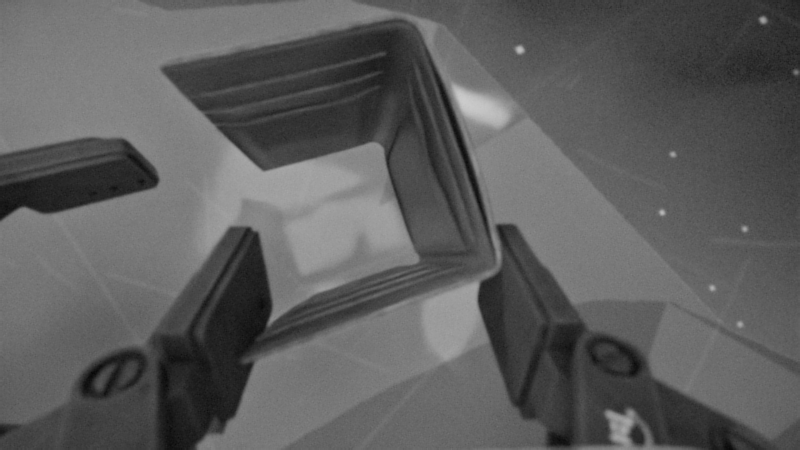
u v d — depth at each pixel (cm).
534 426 27.0
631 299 27.7
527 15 28.7
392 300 9.0
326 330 8.5
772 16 29.2
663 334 27.6
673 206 28.2
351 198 27.6
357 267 27.3
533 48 28.5
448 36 28.4
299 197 27.5
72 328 26.5
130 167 12.4
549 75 28.4
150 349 6.5
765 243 28.2
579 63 28.6
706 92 28.7
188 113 27.6
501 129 28.1
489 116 28.2
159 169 27.3
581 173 28.1
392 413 26.8
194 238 27.1
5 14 27.6
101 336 26.6
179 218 27.1
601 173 28.2
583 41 28.7
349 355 27.0
